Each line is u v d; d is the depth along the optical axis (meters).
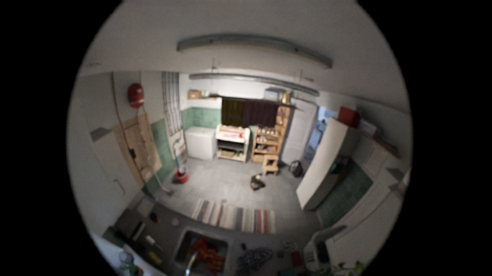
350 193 1.025
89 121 0.425
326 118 3.956
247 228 1.567
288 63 0.925
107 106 0.661
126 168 0.726
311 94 2.316
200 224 0.862
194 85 2.760
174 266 0.436
